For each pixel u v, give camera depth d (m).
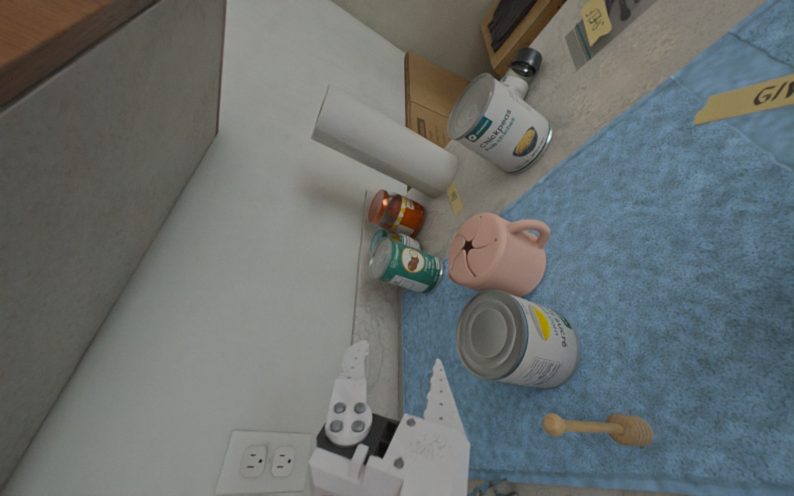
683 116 0.253
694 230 0.224
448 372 0.421
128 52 0.255
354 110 0.482
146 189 0.375
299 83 0.855
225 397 0.407
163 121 0.360
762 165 0.202
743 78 0.225
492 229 0.305
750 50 0.226
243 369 0.434
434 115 1.113
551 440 0.271
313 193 0.675
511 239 0.298
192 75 0.399
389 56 1.308
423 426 0.133
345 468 0.119
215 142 0.603
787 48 0.208
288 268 0.551
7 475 0.282
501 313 0.267
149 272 0.432
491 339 0.269
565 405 0.269
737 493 0.172
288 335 0.492
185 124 0.431
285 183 0.647
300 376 0.470
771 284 0.184
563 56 0.408
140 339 0.389
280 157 0.676
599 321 0.265
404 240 0.578
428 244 0.588
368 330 0.556
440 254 0.538
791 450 0.160
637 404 0.224
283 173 0.658
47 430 0.313
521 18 1.000
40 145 0.198
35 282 0.235
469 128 0.355
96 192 0.275
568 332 0.270
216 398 0.401
